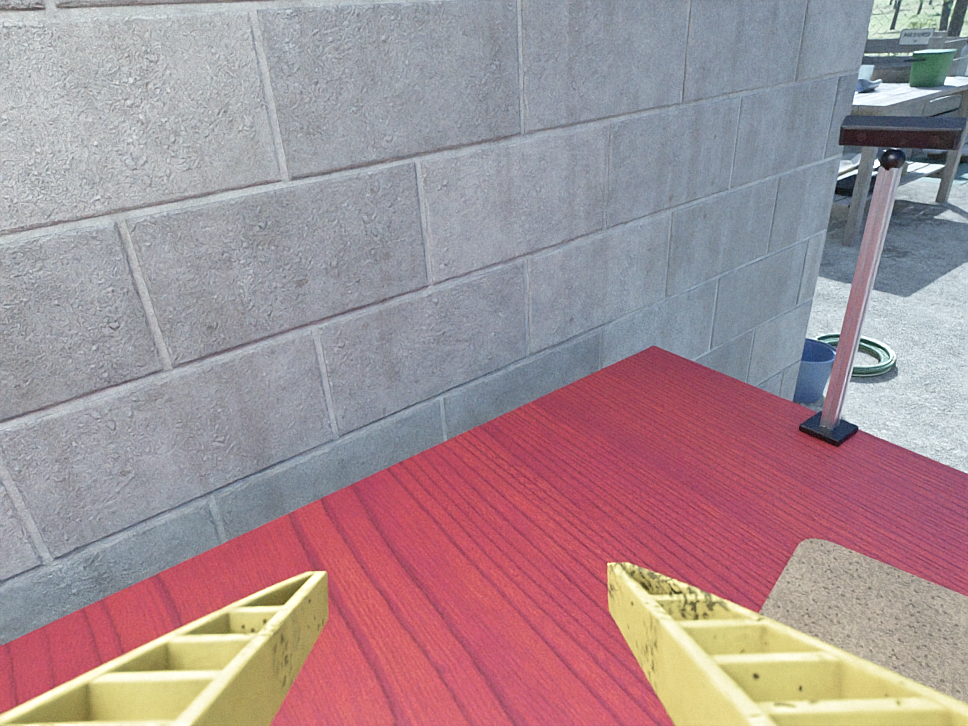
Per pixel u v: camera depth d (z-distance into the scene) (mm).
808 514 826
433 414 1111
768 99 1388
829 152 1625
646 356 1231
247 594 767
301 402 943
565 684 638
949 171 4534
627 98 1130
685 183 1313
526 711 616
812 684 90
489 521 852
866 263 851
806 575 734
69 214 689
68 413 756
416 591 755
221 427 880
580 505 869
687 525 822
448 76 904
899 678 83
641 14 1084
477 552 804
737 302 1604
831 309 3178
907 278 3459
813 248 1752
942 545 766
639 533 815
